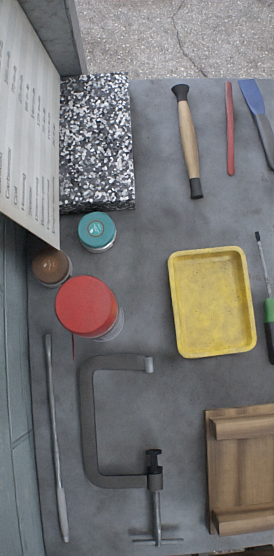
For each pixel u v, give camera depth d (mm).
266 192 692
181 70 1718
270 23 1763
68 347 657
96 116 661
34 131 547
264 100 719
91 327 450
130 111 716
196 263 671
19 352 606
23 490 548
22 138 505
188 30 1754
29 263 677
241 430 561
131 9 1776
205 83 725
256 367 650
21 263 648
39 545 583
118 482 612
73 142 655
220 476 608
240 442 615
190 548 606
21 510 525
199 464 628
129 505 619
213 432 582
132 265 675
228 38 1747
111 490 623
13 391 559
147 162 701
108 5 1782
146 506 619
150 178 697
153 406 643
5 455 495
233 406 641
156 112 716
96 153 651
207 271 669
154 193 693
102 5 1782
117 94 667
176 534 611
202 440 634
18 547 486
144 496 621
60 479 617
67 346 657
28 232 685
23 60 510
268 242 679
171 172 698
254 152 703
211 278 667
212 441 616
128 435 636
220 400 643
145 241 681
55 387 648
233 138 707
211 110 716
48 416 641
